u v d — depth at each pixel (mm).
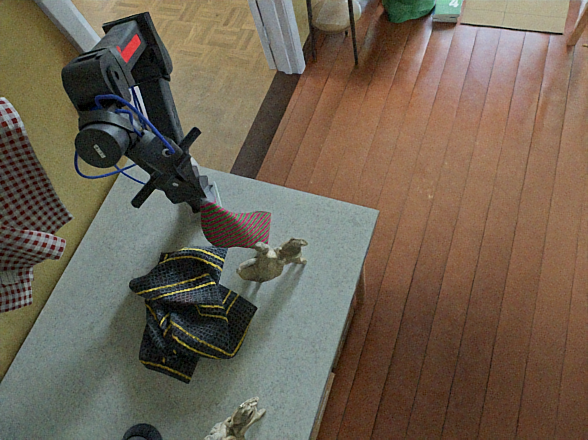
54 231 820
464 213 1634
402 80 1961
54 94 843
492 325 1448
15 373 875
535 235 1547
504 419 1327
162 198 990
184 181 823
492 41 1956
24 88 781
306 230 884
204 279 859
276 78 2111
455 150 1756
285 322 811
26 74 778
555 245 1519
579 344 1374
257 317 826
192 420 768
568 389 1328
